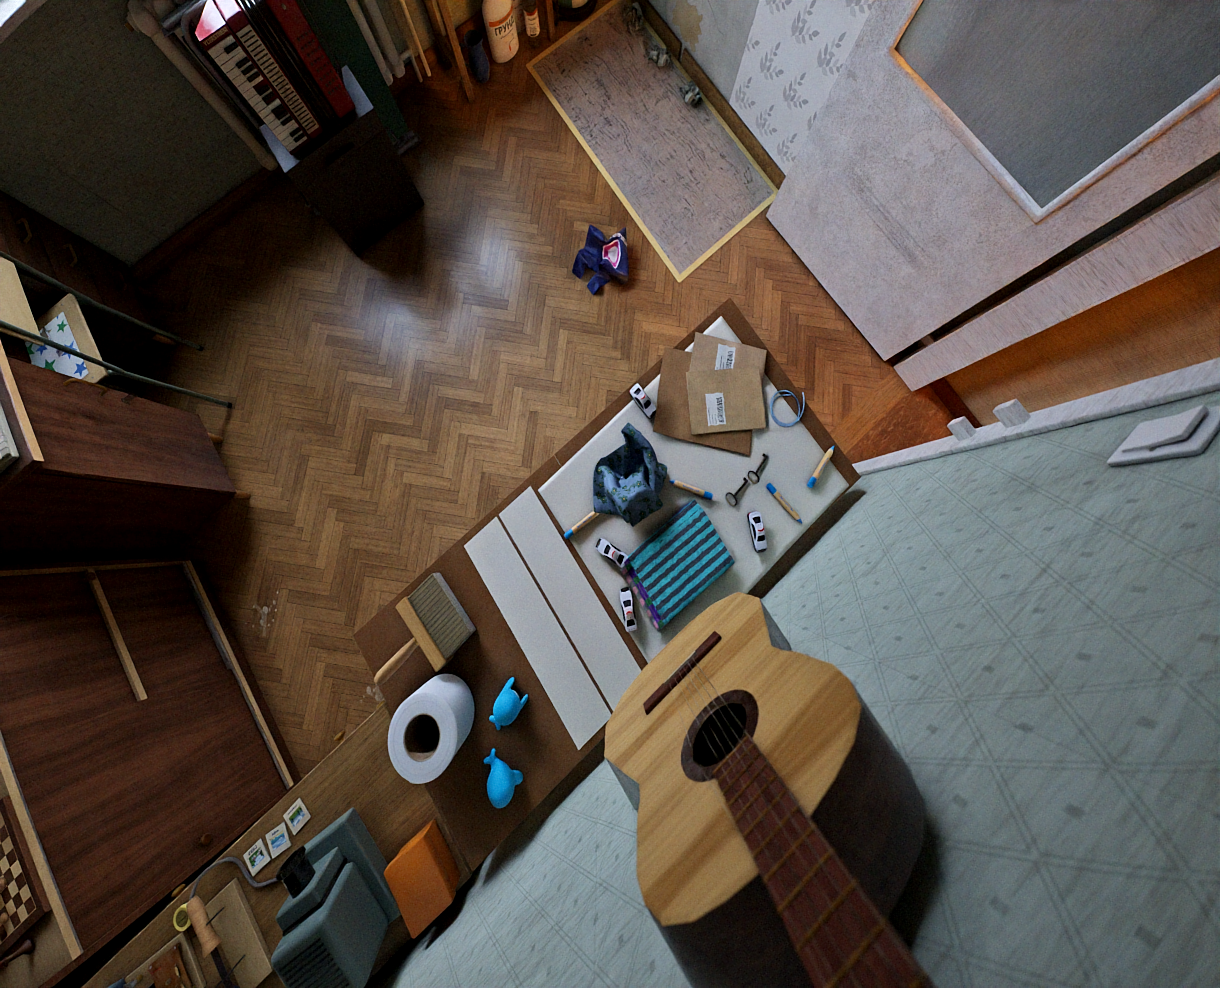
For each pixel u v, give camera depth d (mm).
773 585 919
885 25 1158
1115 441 498
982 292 1336
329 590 1665
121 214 1648
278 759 1495
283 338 1824
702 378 953
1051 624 379
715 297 1866
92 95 1365
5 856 848
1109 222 1083
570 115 2004
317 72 1334
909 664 465
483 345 1825
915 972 173
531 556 903
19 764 927
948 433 1779
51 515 1129
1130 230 992
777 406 959
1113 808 254
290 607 1655
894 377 1815
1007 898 260
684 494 927
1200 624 292
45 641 1105
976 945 253
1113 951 210
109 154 1500
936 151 1226
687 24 1902
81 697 1113
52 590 1181
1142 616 327
